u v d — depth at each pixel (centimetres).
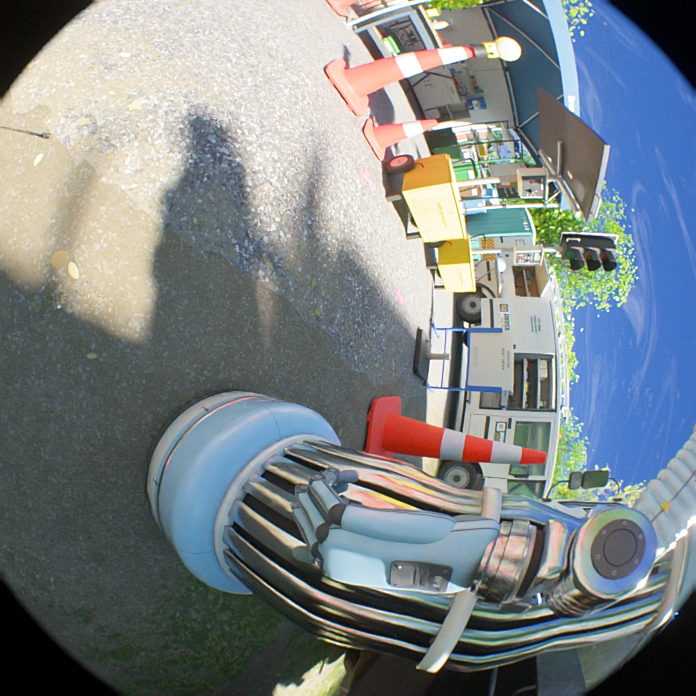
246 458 32.1
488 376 205.3
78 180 17.8
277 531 22.5
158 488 26.6
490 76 223.0
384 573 10.9
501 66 190.2
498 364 204.0
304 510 16.5
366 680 29.2
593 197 68.6
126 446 31.0
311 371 82.2
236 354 56.9
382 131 116.0
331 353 92.2
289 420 41.2
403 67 73.7
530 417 313.1
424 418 226.1
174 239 40.5
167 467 28.4
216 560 23.5
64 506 14.4
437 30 161.2
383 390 135.6
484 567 8.5
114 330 30.9
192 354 46.4
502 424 319.9
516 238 424.4
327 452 37.8
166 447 31.6
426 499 24.3
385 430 121.4
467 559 9.4
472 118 335.5
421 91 277.6
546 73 128.7
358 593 15.7
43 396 16.7
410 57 67.2
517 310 362.1
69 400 21.7
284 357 71.5
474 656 6.8
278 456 34.1
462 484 320.0
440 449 103.9
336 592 17.2
